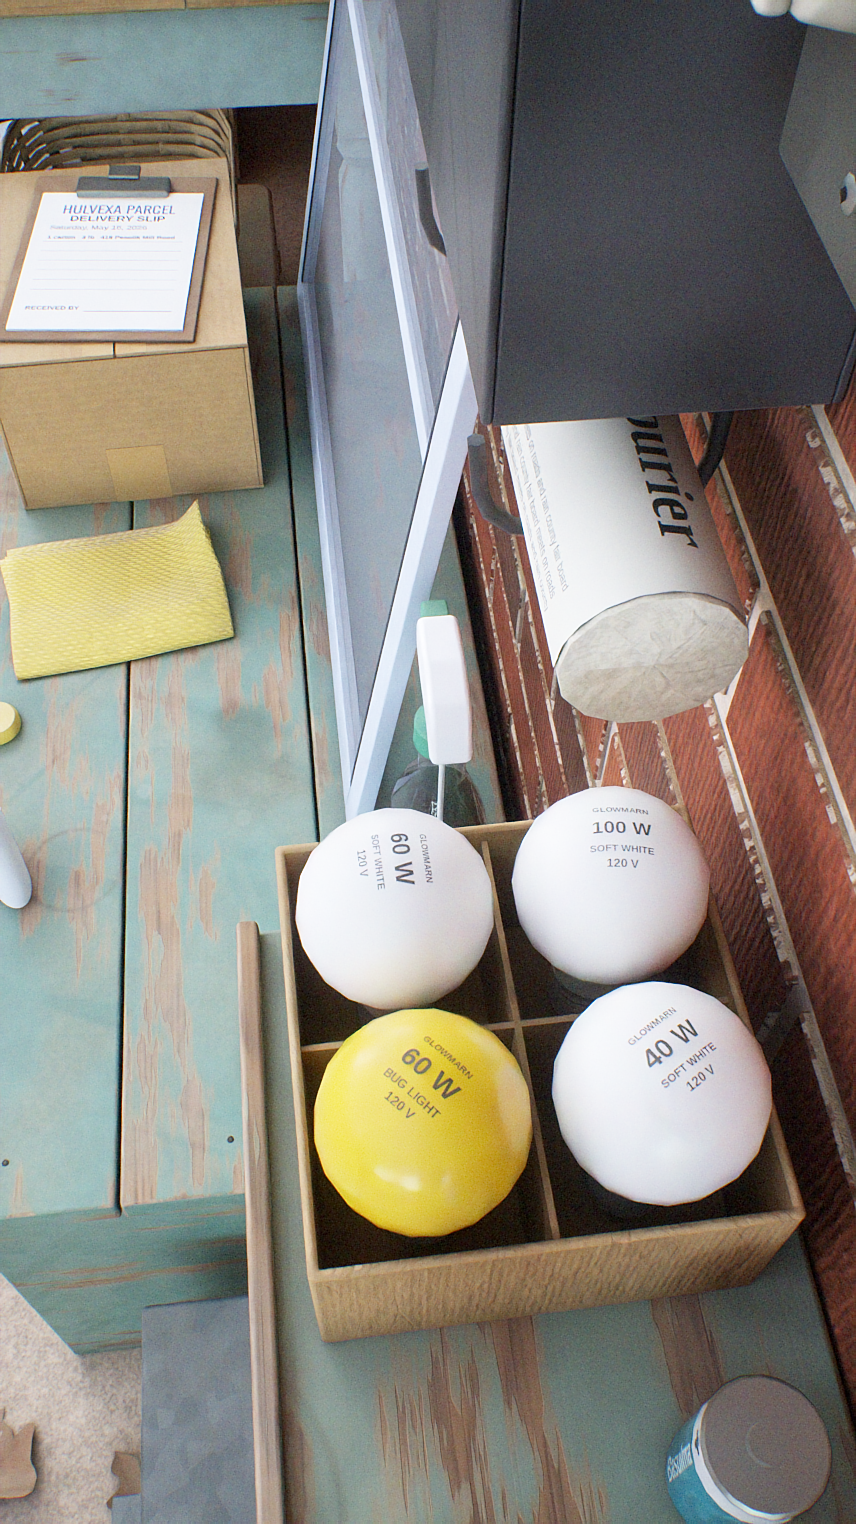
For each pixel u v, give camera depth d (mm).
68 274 1104
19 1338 1215
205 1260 1014
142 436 1123
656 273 310
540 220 295
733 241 305
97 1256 976
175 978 910
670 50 268
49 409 1087
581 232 299
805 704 404
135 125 1864
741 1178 411
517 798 1013
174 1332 918
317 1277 353
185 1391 896
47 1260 971
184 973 912
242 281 1867
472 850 396
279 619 1099
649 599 346
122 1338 1178
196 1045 881
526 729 941
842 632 362
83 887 950
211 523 1162
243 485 1182
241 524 1162
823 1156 411
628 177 289
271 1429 389
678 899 382
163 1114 854
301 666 1070
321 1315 382
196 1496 860
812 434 374
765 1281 422
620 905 378
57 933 929
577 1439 396
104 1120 851
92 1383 1194
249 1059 456
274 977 482
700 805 514
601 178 289
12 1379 1195
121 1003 904
